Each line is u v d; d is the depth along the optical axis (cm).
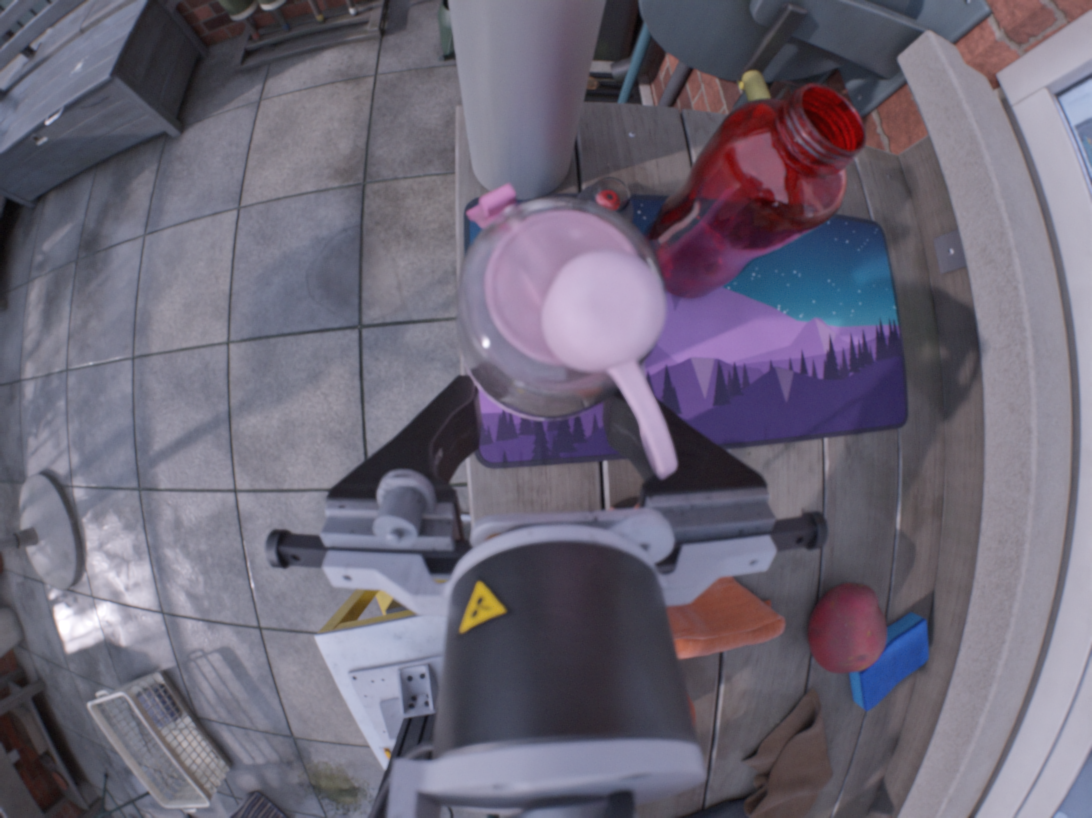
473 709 6.7
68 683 101.1
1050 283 23.4
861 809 34.8
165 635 108.2
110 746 101.7
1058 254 25.1
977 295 28.2
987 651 24.7
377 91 117.0
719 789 33.3
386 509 10.9
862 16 25.9
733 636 29.9
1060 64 13.9
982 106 23.4
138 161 109.7
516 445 32.3
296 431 113.9
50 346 105.6
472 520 32.3
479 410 19.4
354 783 112.0
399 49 117.7
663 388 33.1
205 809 105.2
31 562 101.8
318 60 115.5
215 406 112.2
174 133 108.9
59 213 105.7
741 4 30.2
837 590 31.2
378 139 116.9
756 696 33.6
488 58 17.9
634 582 9.1
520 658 7.2
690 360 33.3
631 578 9.1
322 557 11.9
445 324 117.5
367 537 11.7
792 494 34.0
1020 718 24.6
